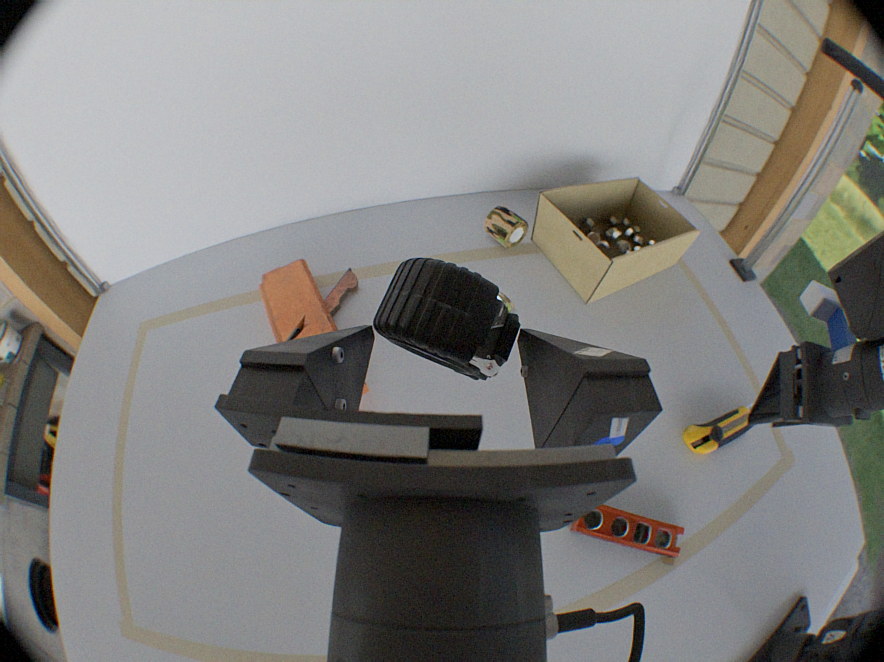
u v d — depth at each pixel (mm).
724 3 221
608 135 509
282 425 76
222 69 273
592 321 424
